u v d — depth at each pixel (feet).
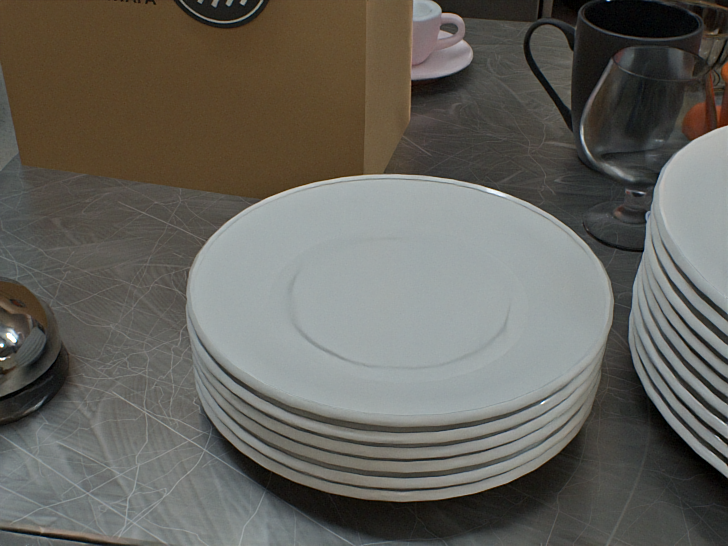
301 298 1.626
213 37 2.044
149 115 2.196
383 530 1.450
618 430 1.628
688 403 1.471
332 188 1.854
